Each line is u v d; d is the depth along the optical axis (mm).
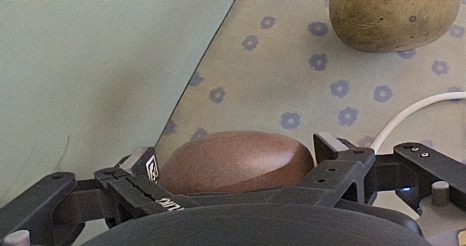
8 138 114
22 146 123
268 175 126
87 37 157
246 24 226
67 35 142
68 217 83
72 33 145
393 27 155
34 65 124
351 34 164
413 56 205
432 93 190
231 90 200
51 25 130
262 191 88
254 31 222
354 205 72
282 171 130
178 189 119
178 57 268
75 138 161
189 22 267
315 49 212
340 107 190
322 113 188
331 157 125
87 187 92
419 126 179
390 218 62
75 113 159
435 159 94
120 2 176
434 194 73
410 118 183
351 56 208
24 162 125
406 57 205
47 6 125
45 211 70
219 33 228
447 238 58
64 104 149
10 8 106
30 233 62
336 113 188
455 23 216
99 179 91
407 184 104
